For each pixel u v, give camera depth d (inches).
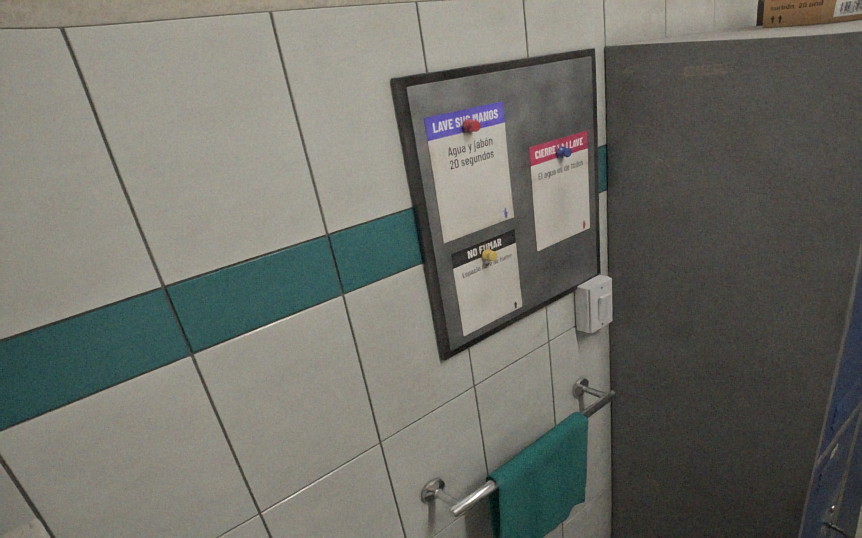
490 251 37.11
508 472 40.94
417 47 30.42
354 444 34.83
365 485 36.33
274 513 32.20
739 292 41.37
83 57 20.92
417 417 37.87
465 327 37.97
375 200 31.18
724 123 37.14
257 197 26.81
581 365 49.76
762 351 42.04
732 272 41.10
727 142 37.52
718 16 49.93
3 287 21.15
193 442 27.88
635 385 51.88
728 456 48.08
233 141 25.43
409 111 30.70
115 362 24.54
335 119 28.39
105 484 25.52
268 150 26.57
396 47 29.59
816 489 46.32
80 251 22.58
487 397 42.24
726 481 49.32
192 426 27.63
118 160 22.64
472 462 43.08
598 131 42.68
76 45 20.68
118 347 24.47
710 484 50.69
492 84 34.00
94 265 23.05
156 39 22.35
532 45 35.92
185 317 26.07
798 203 36.08
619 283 48.27
